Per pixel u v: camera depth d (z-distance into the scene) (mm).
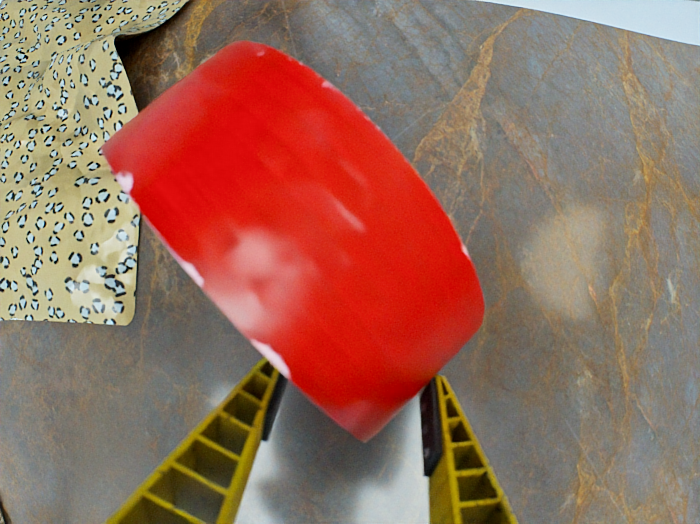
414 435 229
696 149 259
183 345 241
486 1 287
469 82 270
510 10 283
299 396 234
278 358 87
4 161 259
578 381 231
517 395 231
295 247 87
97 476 226
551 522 215
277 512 221
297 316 87
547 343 236
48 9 286
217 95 96
